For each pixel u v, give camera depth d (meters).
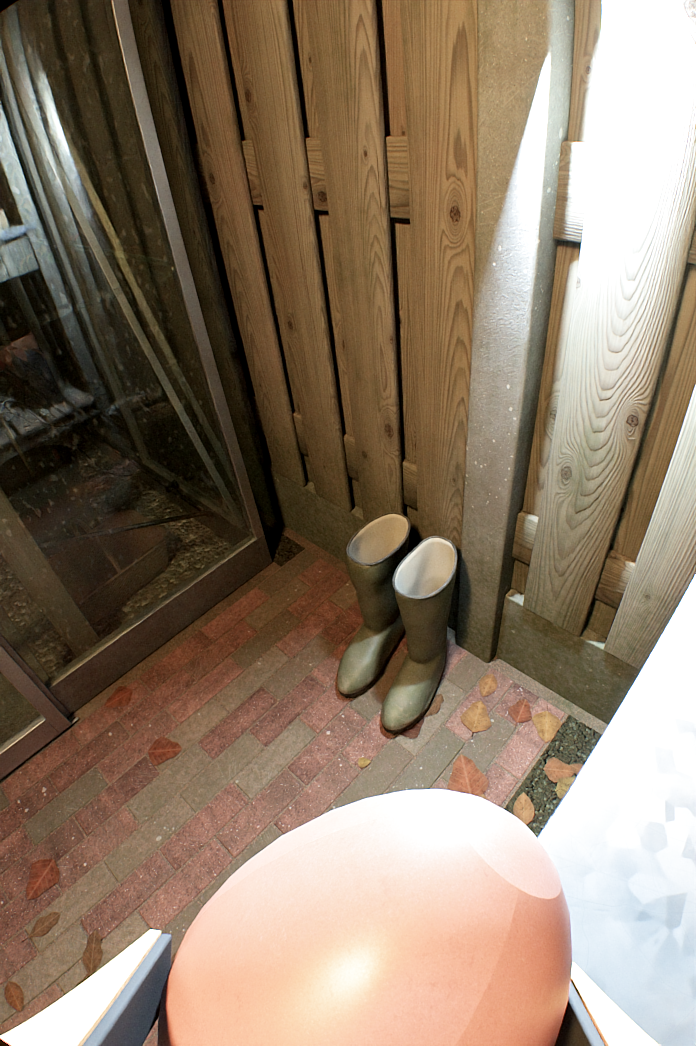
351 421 1.246
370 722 1.221
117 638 1.308
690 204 0.546
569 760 1.112
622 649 1.001
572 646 1.106
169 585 1.598
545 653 1.182
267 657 1.376
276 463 1.547
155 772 1.166
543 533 0.981
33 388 2.511
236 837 1.051
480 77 0.592
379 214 0.840
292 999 0.058
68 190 1.161
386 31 0.681
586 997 0.071
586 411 0.786
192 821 1.080
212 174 1.049
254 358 1.322
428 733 1.189
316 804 1.091
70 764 1.190
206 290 1.301
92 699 1.324
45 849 1.045
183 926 0.929
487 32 0.553
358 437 1.208
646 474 0.808
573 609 1.036
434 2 0.589
